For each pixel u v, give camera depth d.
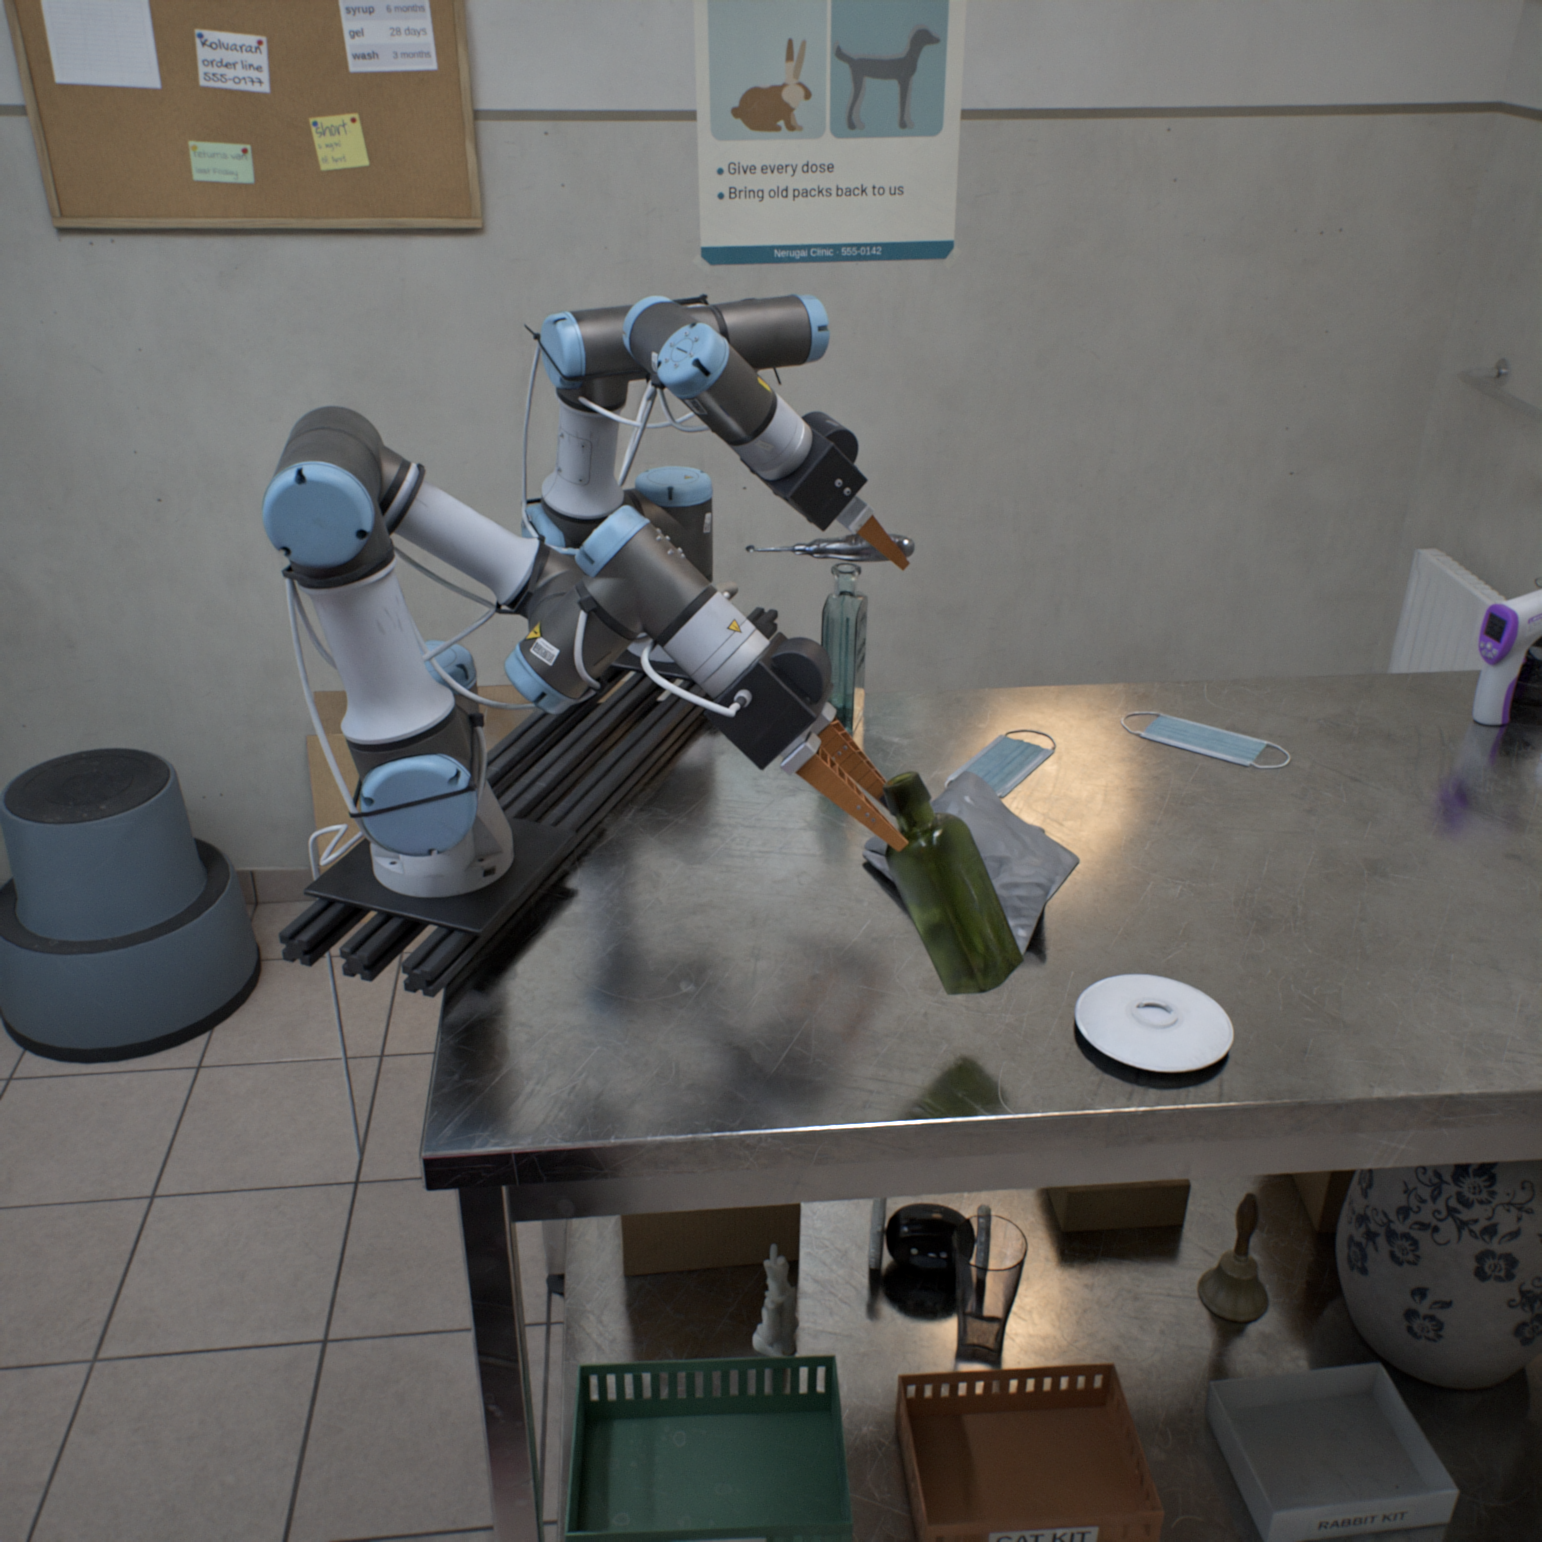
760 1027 1.281
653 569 1.162
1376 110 2.536
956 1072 1.234
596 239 2.510
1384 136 2.557
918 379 2.672
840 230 2.540
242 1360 2.086
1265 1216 2.002
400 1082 2.577
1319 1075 1.236
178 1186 2.367
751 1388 1.761
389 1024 2.714
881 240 2.554
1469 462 2.669
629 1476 1.659
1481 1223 1.642
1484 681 1.754
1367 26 2.475
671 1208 1.232
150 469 2.619
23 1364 2.083
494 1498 1.368
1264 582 2.926
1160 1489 1.656
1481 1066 1.248
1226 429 2.772
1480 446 2.634
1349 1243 1.787
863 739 1.733
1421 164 2.584
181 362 2.541
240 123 2.371
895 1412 1.735
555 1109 1.192
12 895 2.686
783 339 1.413
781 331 1.410
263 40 2.320
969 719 1.779
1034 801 1.614
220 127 2.371
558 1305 2.168
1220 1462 1.686
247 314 2.514
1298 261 2.640
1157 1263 1.930
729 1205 1.237
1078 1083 1.224
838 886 1.469
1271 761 1.695
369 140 2.398
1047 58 2.448
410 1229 2.291
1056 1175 1.256
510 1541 1.398
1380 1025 1.292
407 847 1.228
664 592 1.163
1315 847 1.539
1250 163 2.555
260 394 2.577
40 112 2.339
